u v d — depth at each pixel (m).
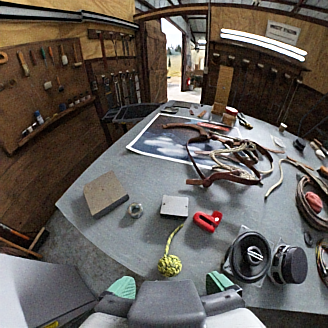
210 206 0.259
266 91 1.127
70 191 0.299
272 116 1.297
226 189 0.288
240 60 1.035
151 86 2.122
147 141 0.453
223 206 0.255
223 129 0.513
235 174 0.262
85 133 1.374
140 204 0.256
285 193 0.246
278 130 0.546
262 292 0.095
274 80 0.948
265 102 1.216
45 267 0.411
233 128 0.524
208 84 1.536
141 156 0.395
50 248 0.800
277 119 1.270
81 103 1.067
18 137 0.590
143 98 2.221
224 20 0.726
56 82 0.752
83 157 1.453
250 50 0.856
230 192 0.280
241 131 0.507
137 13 1.053
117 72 1.427
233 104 1.554
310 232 0.136
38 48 0.417
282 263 0.102
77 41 0.686
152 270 0.170
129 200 0.282
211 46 1.095
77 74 0.917
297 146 0.401
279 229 0.180
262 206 0.236
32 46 0.365
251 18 0.543
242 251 0.151
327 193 0.162
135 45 1.394
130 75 1.693
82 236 0.970
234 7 0.533
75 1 0.373
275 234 0.175
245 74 1.149
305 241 0.127
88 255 0.837
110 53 1.166
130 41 1.329
